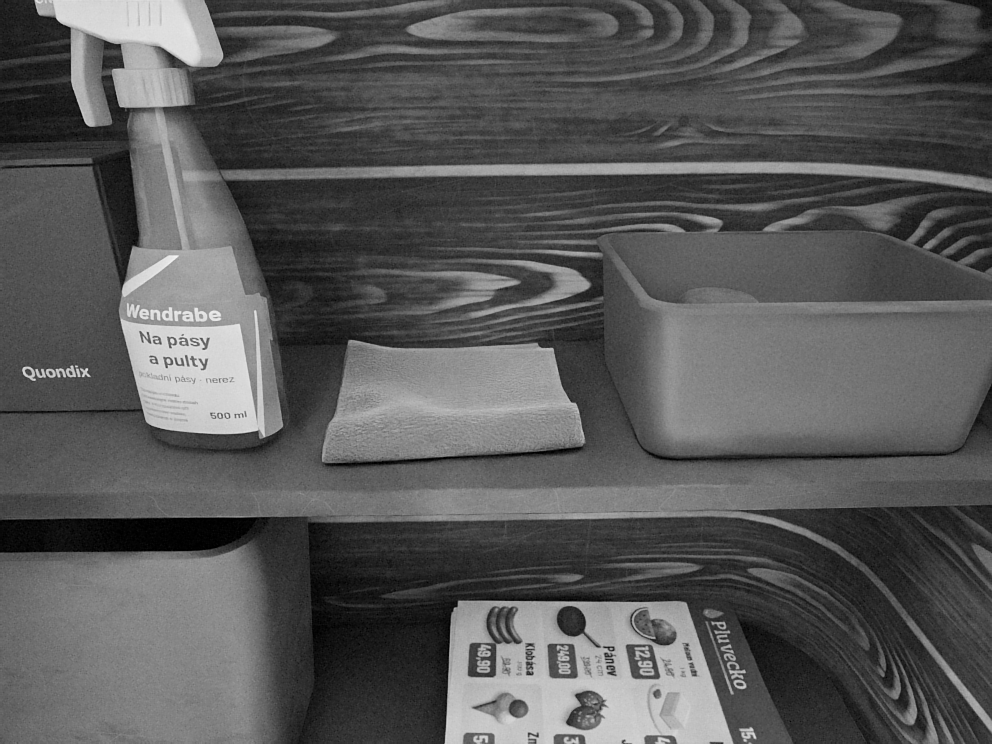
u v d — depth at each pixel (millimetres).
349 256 550
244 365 385
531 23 480
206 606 425
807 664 651
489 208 535
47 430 440
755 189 530
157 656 448
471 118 507
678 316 349
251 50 486
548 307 569
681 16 479
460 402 450
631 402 419
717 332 353
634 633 644
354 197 531
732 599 696
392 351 519
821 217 527
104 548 607
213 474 388
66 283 424
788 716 598
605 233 544
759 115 507
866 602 580
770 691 623
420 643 684
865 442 387
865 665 586
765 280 511
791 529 636
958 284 407
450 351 519
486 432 396
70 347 442
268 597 461
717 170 524
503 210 536
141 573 411
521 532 666
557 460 398
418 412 406
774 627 684
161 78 333
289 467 394
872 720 576
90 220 408
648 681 592
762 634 687
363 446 392
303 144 514
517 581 692
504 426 397
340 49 487
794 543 639
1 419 455
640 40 485
